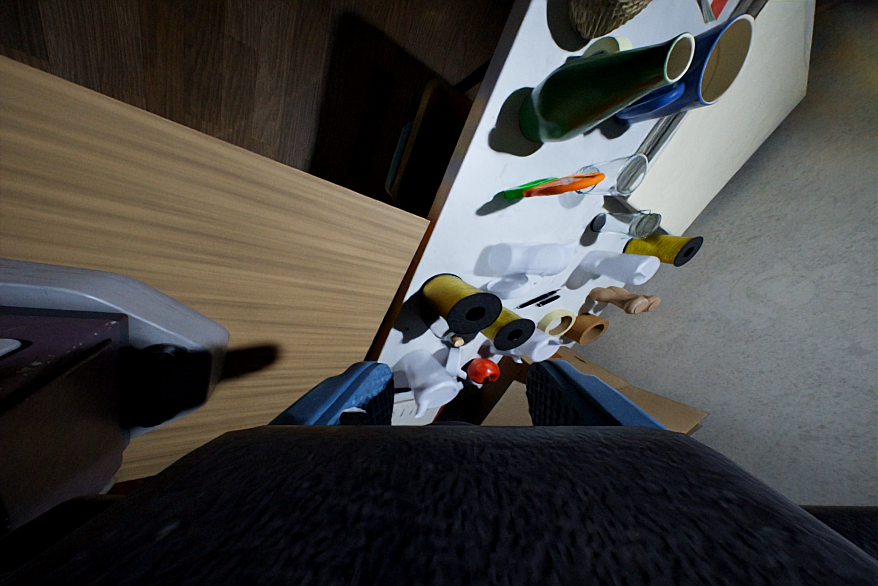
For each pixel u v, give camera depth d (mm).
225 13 524
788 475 386
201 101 577
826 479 359
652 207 416
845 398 359
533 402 82
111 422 160
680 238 442
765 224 455
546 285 470
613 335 637
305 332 272
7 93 122
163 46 515
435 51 709
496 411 437
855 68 406
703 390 482
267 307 238
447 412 600
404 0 625
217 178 171
